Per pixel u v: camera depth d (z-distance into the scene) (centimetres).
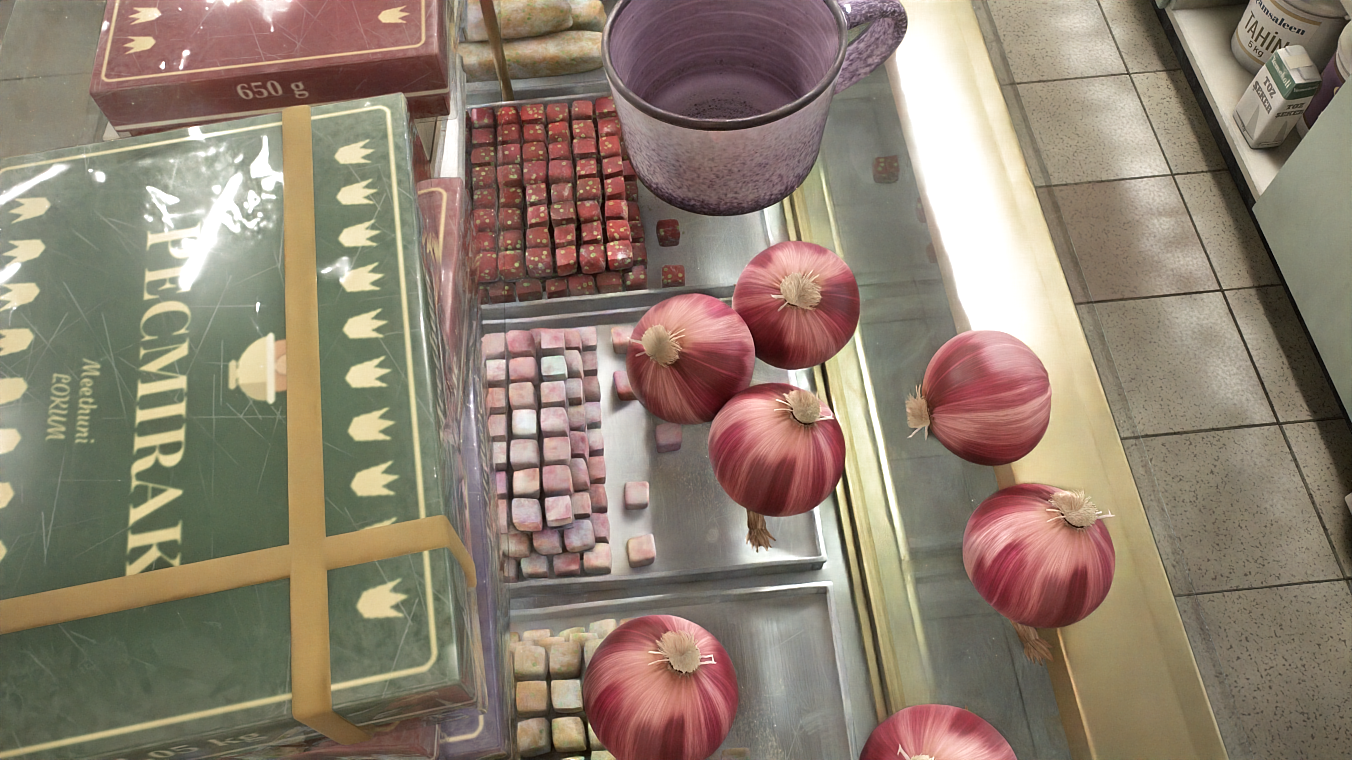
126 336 35.6
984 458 43.9
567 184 111.1
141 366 35.0
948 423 43.7
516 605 93.6
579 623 92.2
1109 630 44.1
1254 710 163.8
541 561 92.7
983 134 61.4
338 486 32.6
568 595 93.9
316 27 49.3
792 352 46.4
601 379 104.5
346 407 34.0
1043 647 42.4
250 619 30.5
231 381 34.6
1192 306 201.0
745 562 94.5
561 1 120.7
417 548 31.4
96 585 31.1
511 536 91.3
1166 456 185.6
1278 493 181.5
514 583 91.6
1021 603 39.8
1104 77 231.2
